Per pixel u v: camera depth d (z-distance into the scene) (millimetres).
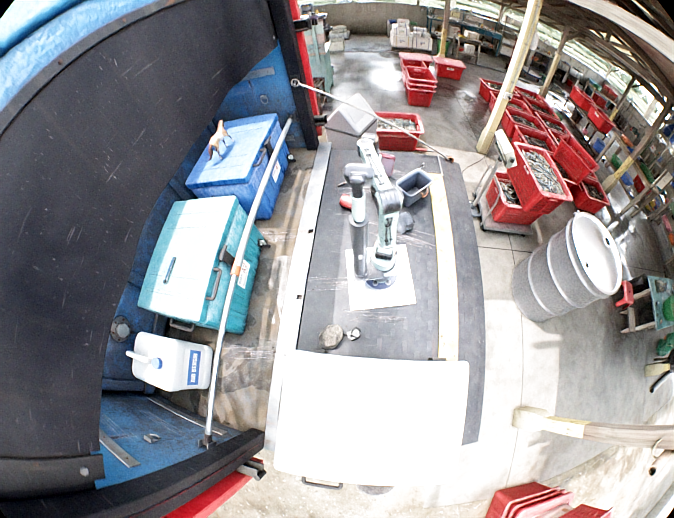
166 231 943
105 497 134
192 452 550
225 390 993
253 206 1016
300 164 1527
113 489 171
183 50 350
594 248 933
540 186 1290
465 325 1008
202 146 1308
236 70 598
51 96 101
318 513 1167
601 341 1315
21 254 121
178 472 368
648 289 1019
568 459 926
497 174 1736
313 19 2405
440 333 1000
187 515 299
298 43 930
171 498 281
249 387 994
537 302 1412
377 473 502
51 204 172
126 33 176
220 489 494
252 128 1176
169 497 276
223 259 859
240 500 1226
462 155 2401
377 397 601
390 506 1146
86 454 165
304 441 564
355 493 1234
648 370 841
